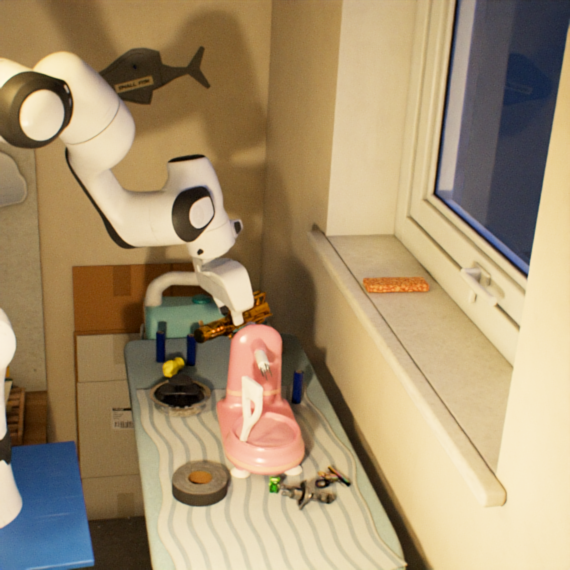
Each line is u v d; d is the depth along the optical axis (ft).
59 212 8.630
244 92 8.553
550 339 3.644
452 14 5.916
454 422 4.544
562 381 3.565
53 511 5.102
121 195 5.458
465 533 4.525
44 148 8.379
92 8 8.008
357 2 6.204
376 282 5.940
